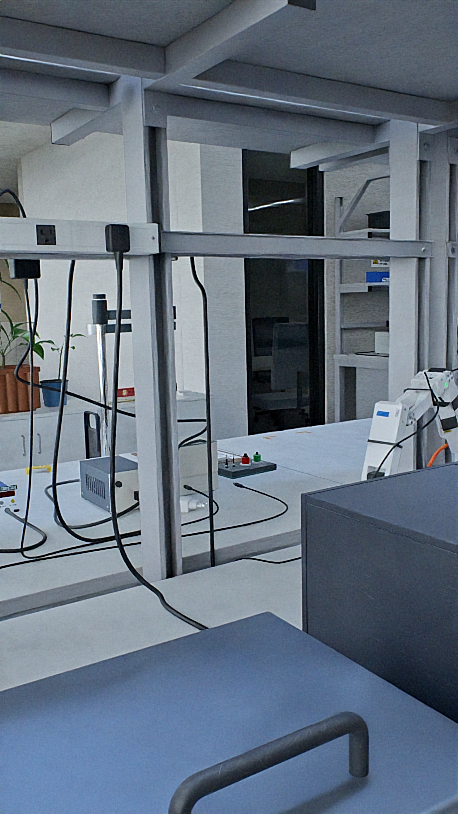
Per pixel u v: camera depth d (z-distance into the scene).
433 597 0.580
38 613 1.045
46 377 6.958
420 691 0.603
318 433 2.423
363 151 1.529
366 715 0.486
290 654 0.573
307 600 0.723
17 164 7.058
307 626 0.728
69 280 1.235
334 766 0.433
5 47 0.877
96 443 1.889
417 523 0.609
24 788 0.420
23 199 7.010
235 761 0.376
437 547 0.572
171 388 1.137
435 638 0.583
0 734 0.475
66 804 0.406
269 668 0.551
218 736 0.466
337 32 0.953
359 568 0.652
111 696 0.518
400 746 0.451
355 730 0.415
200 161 4.249
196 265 4.399
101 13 0.872
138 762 0.442
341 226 4.814
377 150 1.575
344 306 4.979
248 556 1.352
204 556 1.289
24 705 0.509
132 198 1.114
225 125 1.285
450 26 0.942
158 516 1.148
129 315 1.834
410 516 0.630
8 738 0.470
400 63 1.084
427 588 0.585
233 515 1.506
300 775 0.426
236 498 1.638
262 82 1.081
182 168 4.425
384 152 1.558
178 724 0.481
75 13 0.870
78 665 0.890
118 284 1.003
